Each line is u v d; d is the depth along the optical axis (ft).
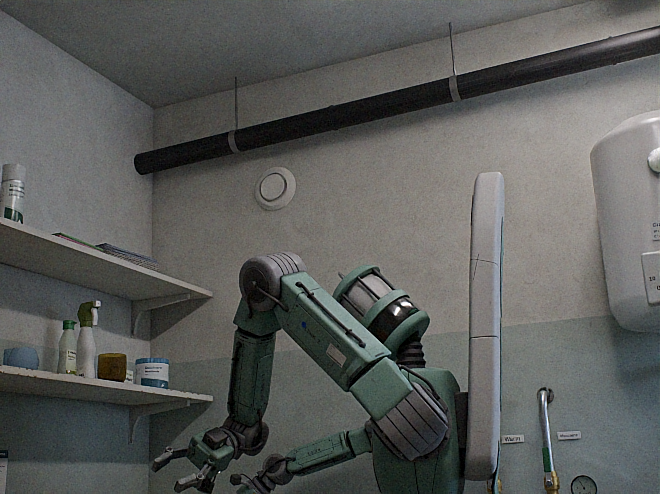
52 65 8.538
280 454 7.845
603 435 7.293
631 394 7.279
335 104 9.145
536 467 7.452
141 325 9.283
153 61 9.040
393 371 4.591
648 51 7.614
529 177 8.088
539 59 7.937
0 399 7.253
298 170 9.139
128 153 9.534
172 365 9.206
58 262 7.553
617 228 6.665
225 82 9.575
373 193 8.714
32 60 8.270
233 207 9.364
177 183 9.750
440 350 8.045
